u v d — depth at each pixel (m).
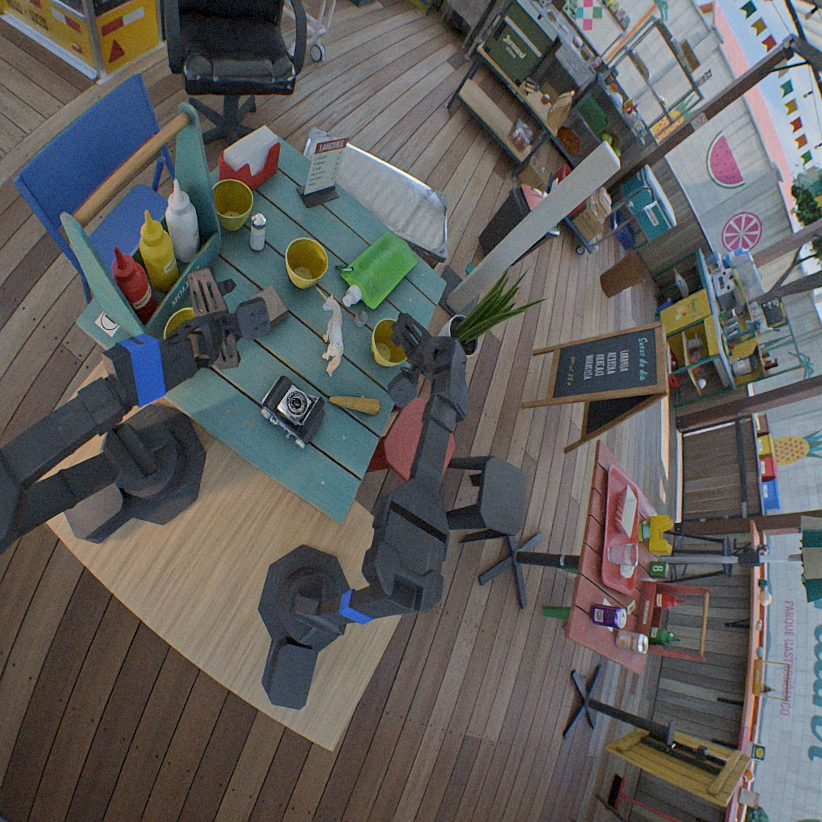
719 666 2.114
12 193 0.870
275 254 0.719
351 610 0.413
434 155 2.229
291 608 0.574
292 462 0.658
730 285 3.166
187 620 0.547
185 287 0.575
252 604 0.615
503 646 1.700
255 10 1.047
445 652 1.526
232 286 0.505
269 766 1.060
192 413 0.577
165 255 0.498
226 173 0.626
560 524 2.109
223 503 0.627
